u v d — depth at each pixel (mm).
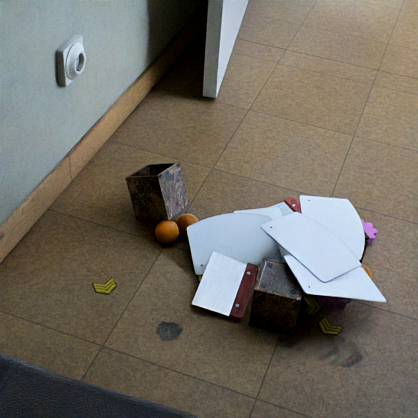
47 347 1287
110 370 1257
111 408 1187
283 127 1906
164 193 1490
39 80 1419
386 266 1511
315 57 2231
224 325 1355
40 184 1530
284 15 2458
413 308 1421
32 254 1469
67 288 1402
